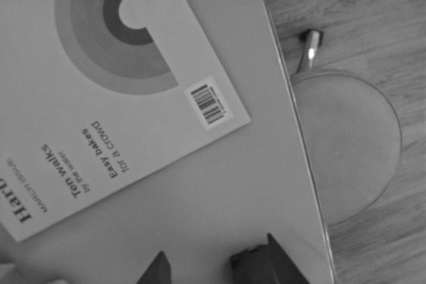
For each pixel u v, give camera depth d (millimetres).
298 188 356
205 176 347
